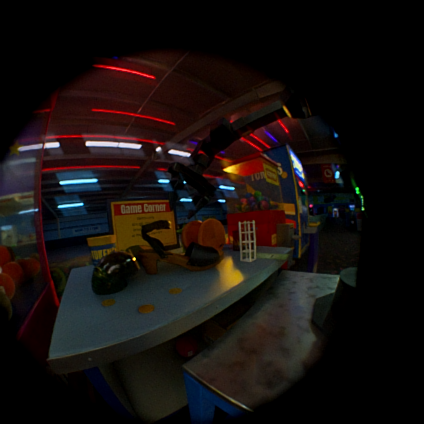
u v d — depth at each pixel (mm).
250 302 609
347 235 3976
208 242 517
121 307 226
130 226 640
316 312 192
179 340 534
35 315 249
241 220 784
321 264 2166
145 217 677
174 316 194
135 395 329
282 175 869
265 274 329
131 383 382
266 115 220
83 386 326
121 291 293
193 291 268
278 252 444
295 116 196
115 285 281
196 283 304
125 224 628
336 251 2605
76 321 177
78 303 235
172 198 366
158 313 205
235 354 175
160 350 570
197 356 185
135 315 202
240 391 110
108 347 137
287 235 648
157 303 236
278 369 124
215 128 300
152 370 452
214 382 133
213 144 349
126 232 631
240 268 357
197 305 217
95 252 395
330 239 3958
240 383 122
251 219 731
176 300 241
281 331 193
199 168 379
